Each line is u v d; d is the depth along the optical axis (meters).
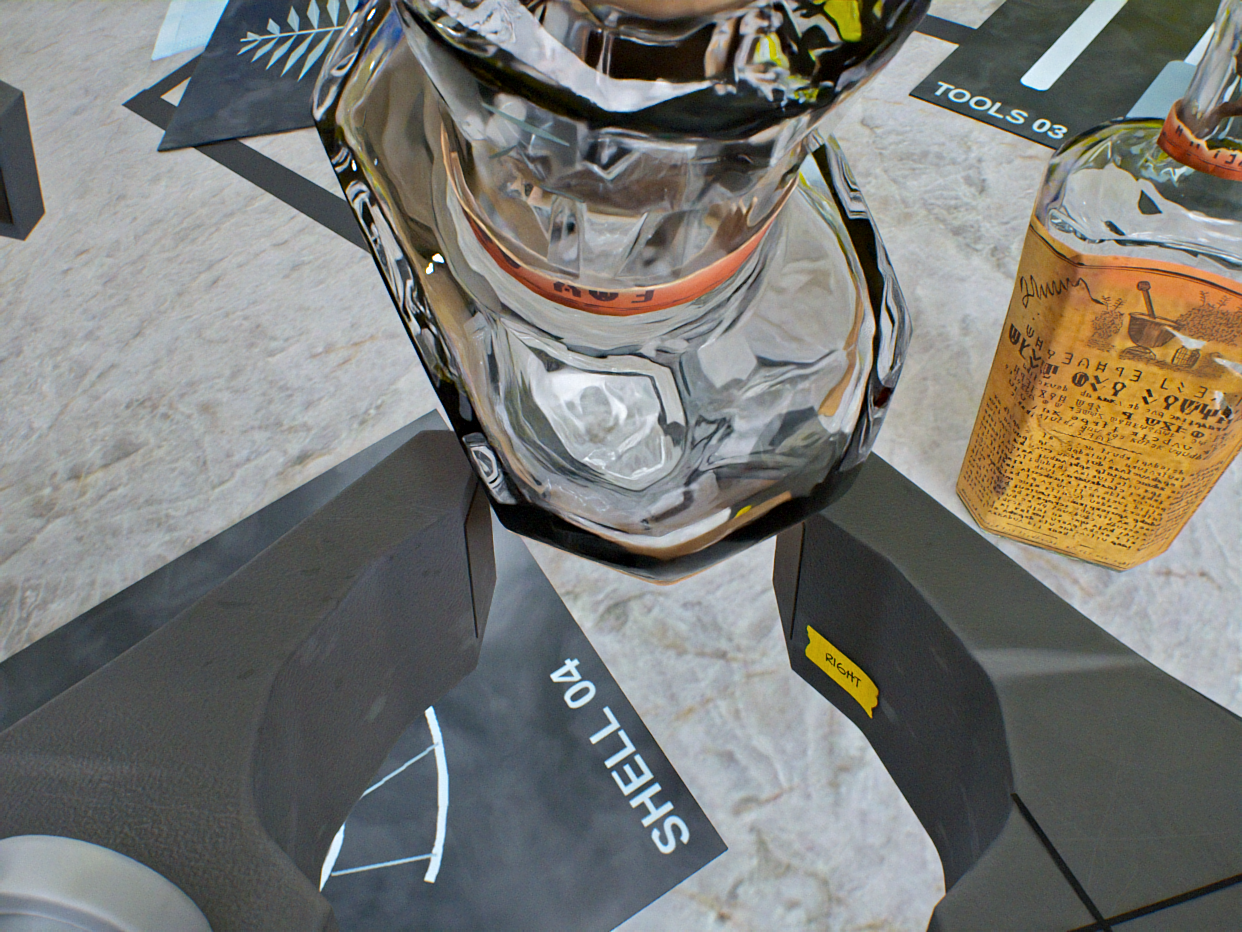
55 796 0.066
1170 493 0.238
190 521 0.343
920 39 0.454
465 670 0.116
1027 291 0.215
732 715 0.273
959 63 0.436
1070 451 0.242
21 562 0.343
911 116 0.419
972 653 0.083
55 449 0.375
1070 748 0.072
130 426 0.376
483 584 0.122
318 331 0.392
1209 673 0.258
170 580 0.327
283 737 0.081
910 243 0.373
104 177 0.489
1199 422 0.213
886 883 0.240
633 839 0.255
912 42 0.453
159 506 0.349
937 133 0.410
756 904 0.242
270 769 0.075
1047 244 0.200
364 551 0.097
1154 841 0.063
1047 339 0.215
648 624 0.294
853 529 0.102
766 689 0.276
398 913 0.252
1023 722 0.075
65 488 0.362
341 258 0.417
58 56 0.587
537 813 0.263
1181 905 0.058
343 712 0.093
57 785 0.067
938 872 0.240
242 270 0.423
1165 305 0.190
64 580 0.336
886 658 0.100
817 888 0.242
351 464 0.346
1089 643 0.084
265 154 0.476
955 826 0.087
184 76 0.539
